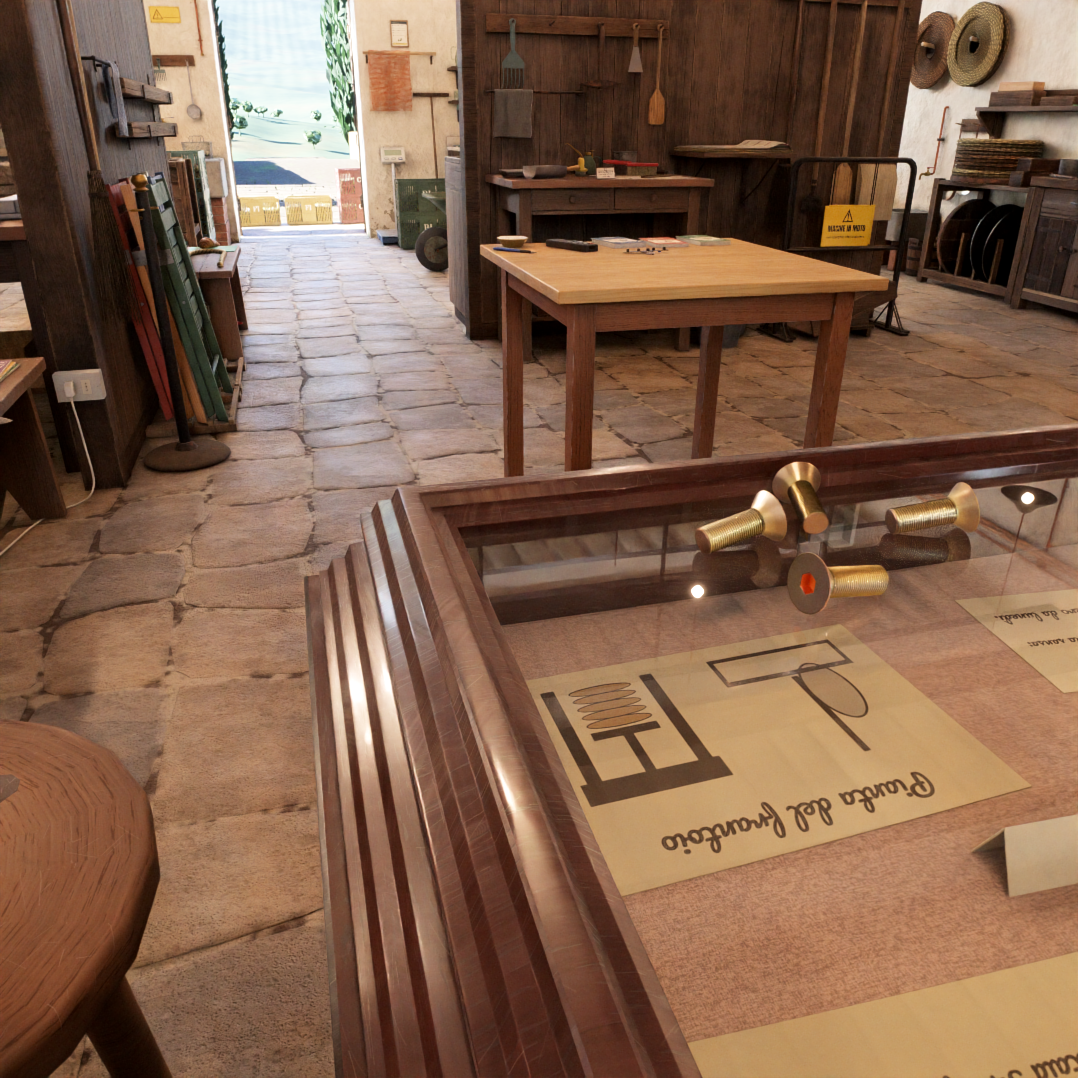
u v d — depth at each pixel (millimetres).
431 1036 262
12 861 422
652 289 1827
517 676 368
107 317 2660
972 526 506
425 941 288
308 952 1214
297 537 2443
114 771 482
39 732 512
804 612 429
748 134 4625
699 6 4283
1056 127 5808
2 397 2111
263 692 1775
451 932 264
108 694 1764
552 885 250
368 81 8303
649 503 543
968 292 6215
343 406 3572
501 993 235
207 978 1174
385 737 386
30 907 396
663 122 4480
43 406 3578
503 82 4132
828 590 414
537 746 322
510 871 262
